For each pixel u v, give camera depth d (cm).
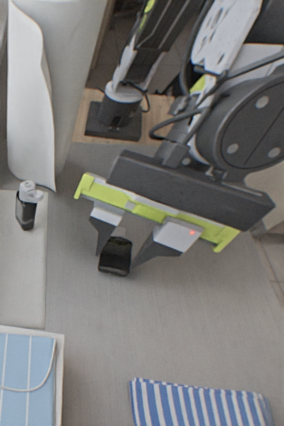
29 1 23.2
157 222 28.7
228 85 17.8
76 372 28.3
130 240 36.4
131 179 20.5
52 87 28.8
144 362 28.5
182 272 33.6
